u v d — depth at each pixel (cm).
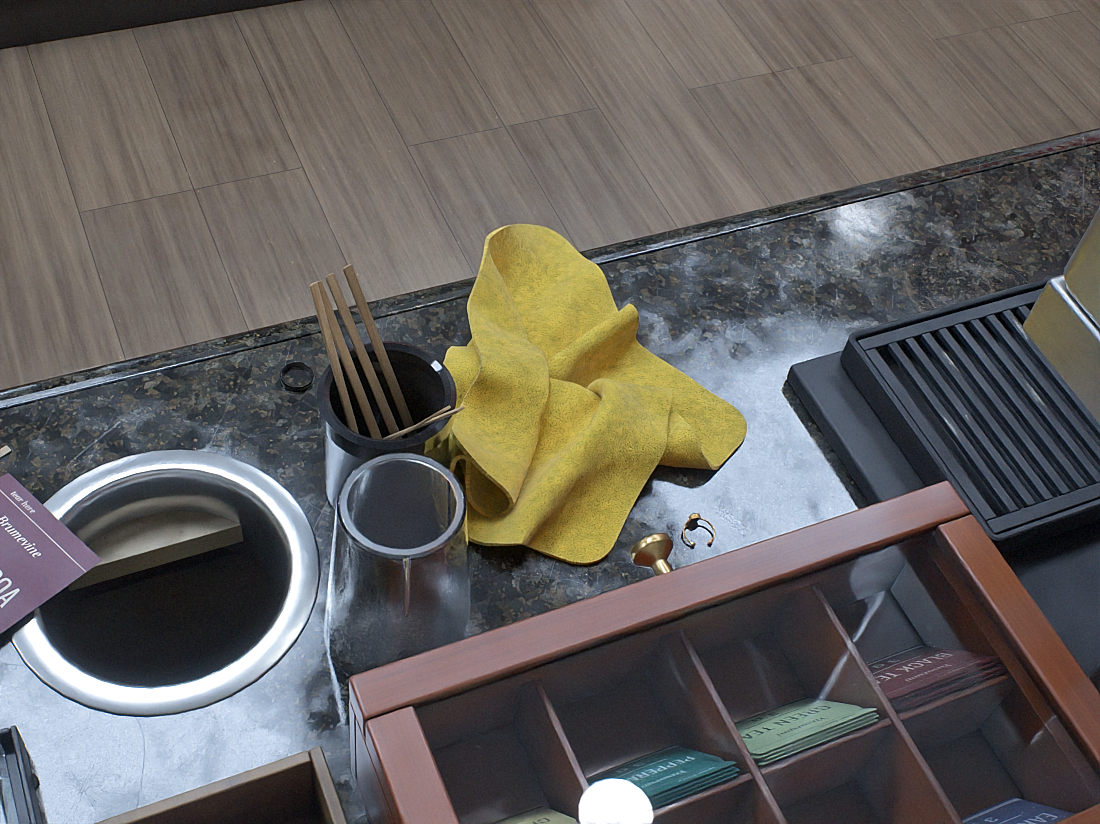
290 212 217.3
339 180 223.0
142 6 238.4
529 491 75.5
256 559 81.0
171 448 77.4
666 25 258.1
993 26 269.3
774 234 93.5
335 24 247.7
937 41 264.2
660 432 79.0
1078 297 59.5
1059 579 76.7
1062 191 99.5
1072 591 76.3
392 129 232.0
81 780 65.2
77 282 203.7
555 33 253.0
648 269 90.2
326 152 226.8
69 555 71.9
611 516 77.4
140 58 236.3
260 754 66.9
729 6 264.0
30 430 77.2
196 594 92.3
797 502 79.8
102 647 89.2
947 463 78.1
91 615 90.5
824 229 94.3
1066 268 60.0
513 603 73.6
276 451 78.1
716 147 238.1
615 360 84.5
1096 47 268.6
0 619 69.0
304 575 73.0
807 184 234.6
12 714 66.8
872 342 83.3
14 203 212.2
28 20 231.7
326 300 69.9
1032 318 62.6
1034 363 86.2
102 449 76.9
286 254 211.7
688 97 245.7
